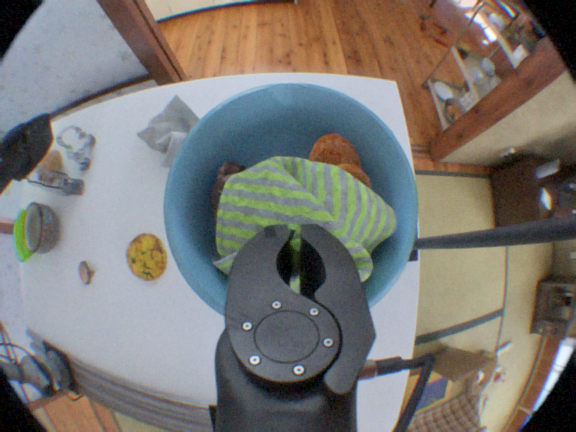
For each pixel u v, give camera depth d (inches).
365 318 3.77
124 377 14.58
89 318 15.30
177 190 11.54
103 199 16.61
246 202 10.26
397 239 11.29
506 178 38.46
